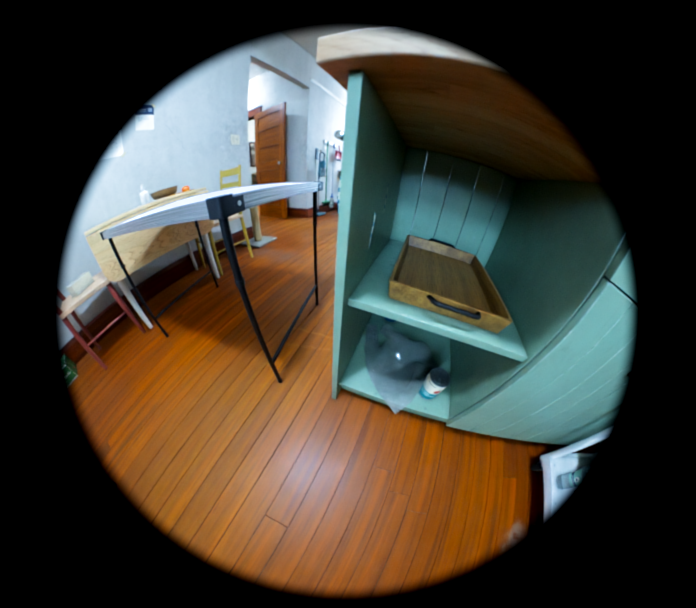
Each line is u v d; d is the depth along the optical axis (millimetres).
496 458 449
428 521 316
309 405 643
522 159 201
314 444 530
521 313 320
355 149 168
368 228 337
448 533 269
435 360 693
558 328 195
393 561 219
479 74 55
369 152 206
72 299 311
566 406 238
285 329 935
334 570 198
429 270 480
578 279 158
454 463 467
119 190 497
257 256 1612
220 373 689
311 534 290
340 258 275
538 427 327
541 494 264
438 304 293
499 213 454
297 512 343
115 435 305
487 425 412
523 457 419
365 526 320
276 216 2954
